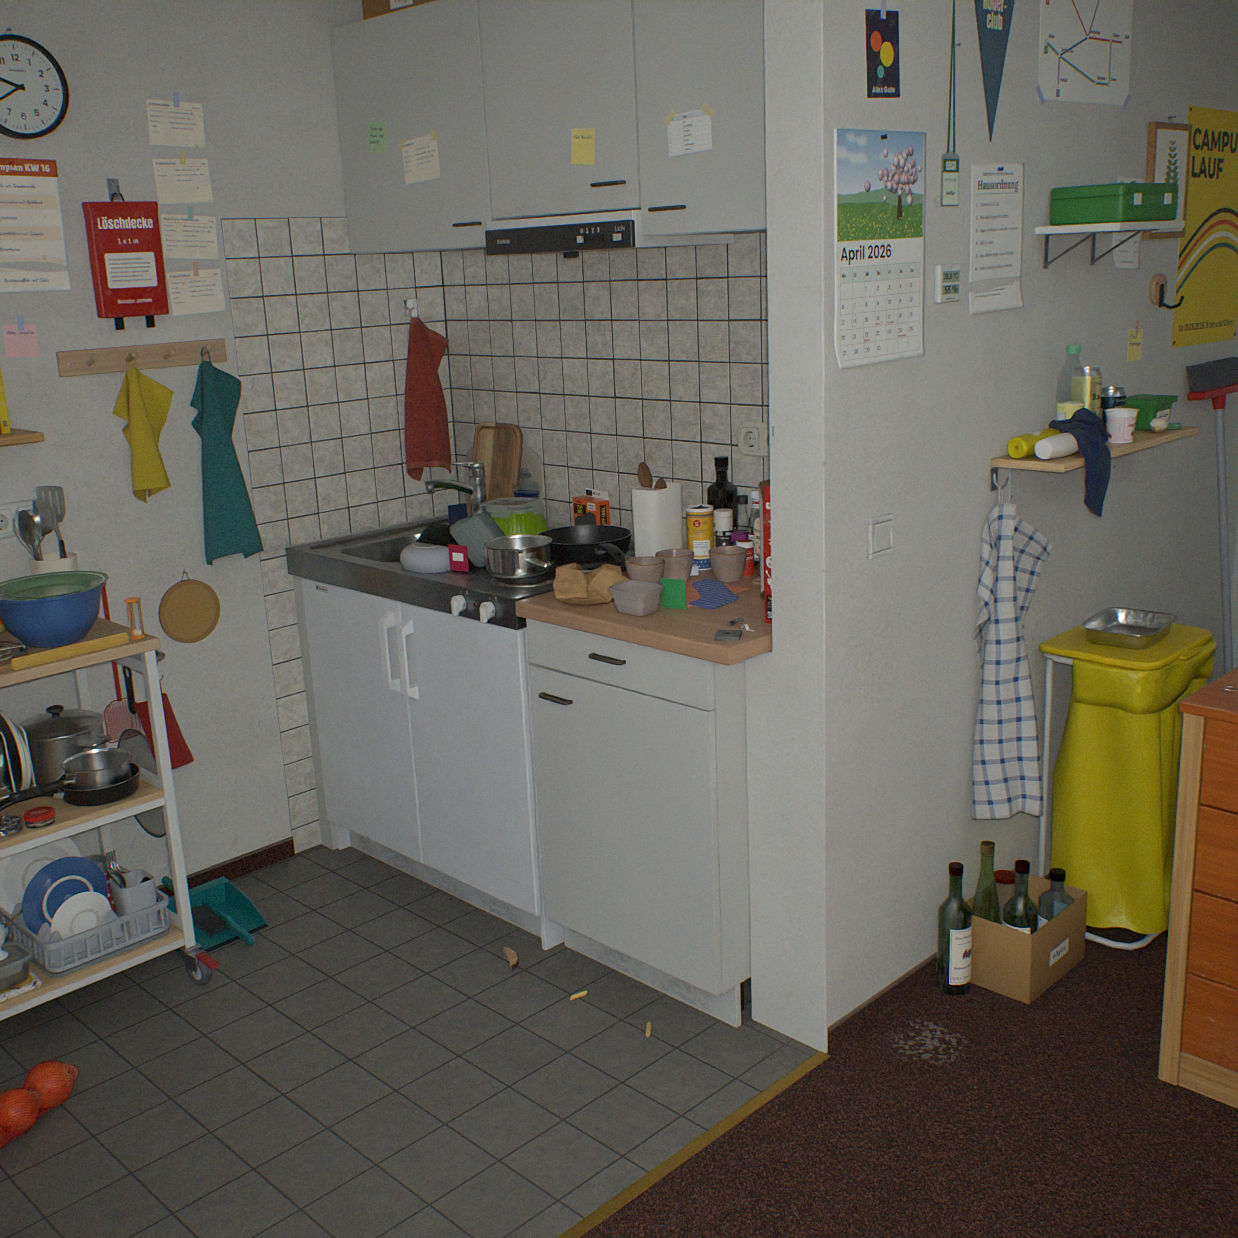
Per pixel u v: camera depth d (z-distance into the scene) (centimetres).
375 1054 288.5
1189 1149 246.8
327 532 380.4
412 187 345.4
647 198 289.2
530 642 305.1
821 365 244.6
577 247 303.7
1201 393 352.6
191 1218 240.9
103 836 342.0
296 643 378.9
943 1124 257.0
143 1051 293.7
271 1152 257.9
